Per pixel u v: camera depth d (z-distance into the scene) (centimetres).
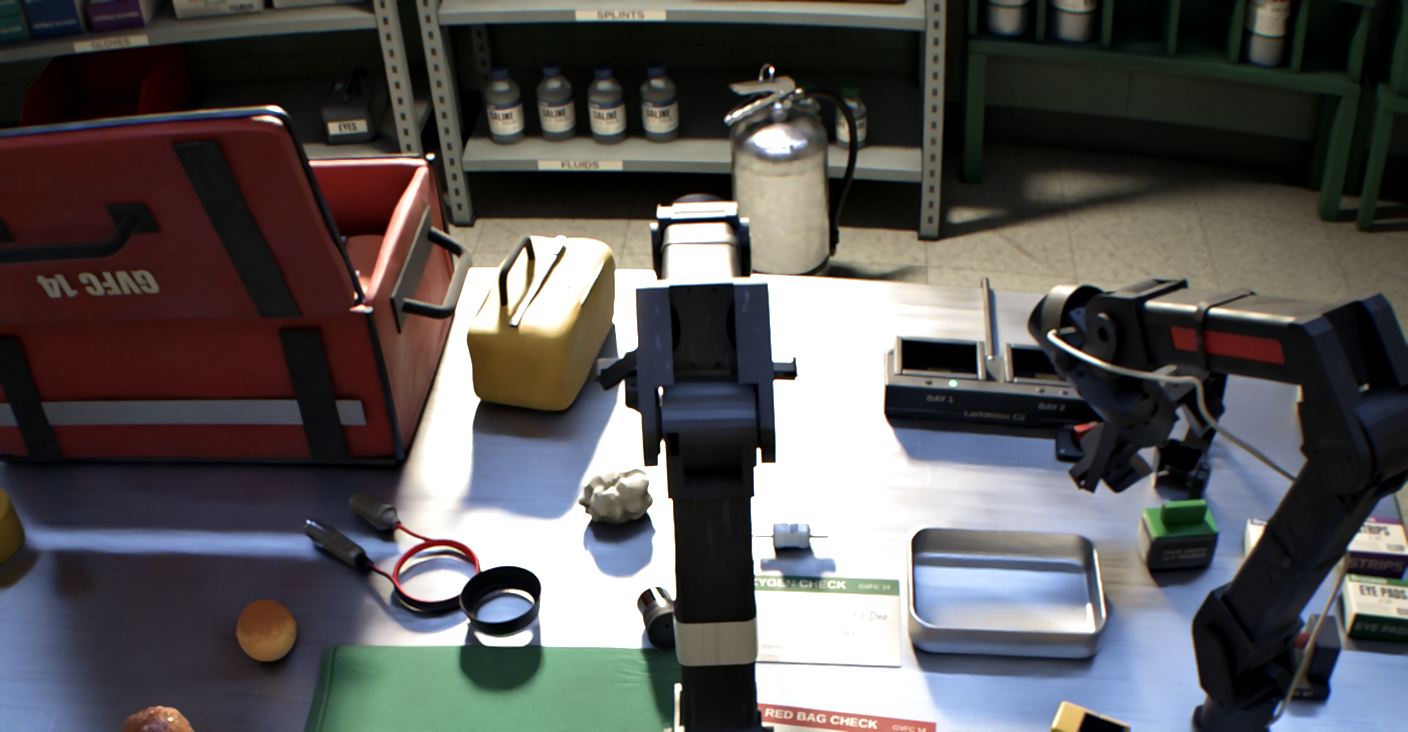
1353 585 130.9
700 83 328.3
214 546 153.0
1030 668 133.1
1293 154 316.1
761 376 98.7
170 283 136.2
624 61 336.5
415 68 346.4
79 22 304.4
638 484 146.2
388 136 327.1
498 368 155.3
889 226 316.8
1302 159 316.5
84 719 141.4
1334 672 129.0
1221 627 117.3
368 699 138.7
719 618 108.4
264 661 143.1
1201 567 138.0
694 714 113.4
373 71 328.3
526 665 139.0
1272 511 141.4
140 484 160.1
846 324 163.6
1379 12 281.8
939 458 149.8
